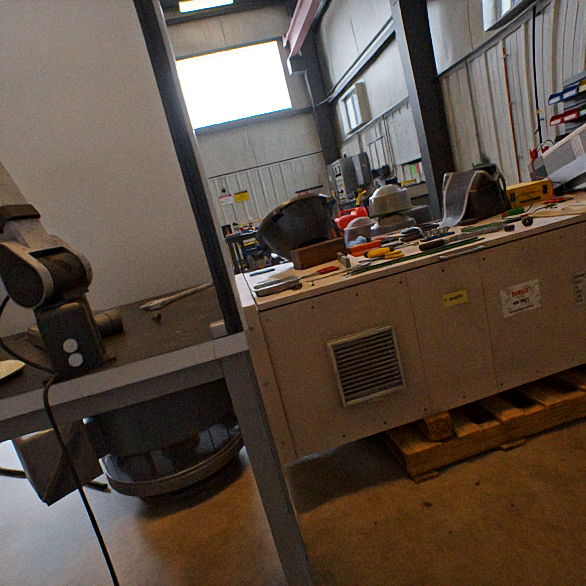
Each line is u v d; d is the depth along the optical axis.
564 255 1.450
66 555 1.535
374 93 8.274
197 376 0.526
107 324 0.690
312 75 10.615
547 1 3.975
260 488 0.567
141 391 0.518
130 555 1.444
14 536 1.742
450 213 2.012
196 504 1.638
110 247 1.039
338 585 1.136
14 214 0.505
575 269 1.467
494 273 1.415
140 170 1.021
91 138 0.990
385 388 1.408
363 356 1.383
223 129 10.670
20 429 0.501
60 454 1.433
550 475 1.334
